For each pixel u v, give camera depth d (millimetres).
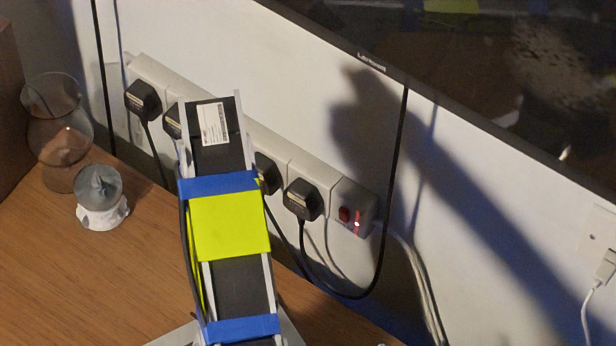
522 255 1497
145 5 1639
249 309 1208
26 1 1828
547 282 1502
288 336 1665
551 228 1428
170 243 1755
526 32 1095
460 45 1162
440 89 1221
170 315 1692
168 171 1909
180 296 1709
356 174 1599
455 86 1205
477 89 1188
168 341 1658
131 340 1670
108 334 1675
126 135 1915
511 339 1634
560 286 1491
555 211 1403
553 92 1127
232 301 1211
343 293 1730
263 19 1500
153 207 1788
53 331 1676
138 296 1707
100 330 1678
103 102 1890
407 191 1555
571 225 1403
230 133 1331
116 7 1687
